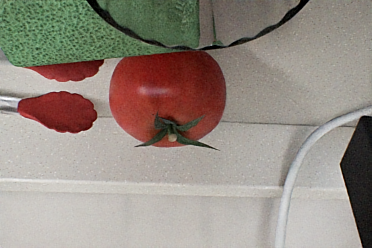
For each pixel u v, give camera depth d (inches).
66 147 14.87
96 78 14.12
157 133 12.64
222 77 12.72
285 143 15.72
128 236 14.96
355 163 2.71
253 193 15.19
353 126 16.33
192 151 15.25
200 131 12.79
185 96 11.90
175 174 14.83
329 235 15.64
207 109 12.32
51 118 14.07
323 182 15.22
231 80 14.35
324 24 12.73
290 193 14.38
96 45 10.54
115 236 14.92
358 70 14.16
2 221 14.78
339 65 13.97
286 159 15.46
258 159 15.35
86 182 14.44
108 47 10.59
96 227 14.98
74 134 15.10
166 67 11.91
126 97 12.15
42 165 14.52
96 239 14.81
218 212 15.61
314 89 14.77
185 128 12.55
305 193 15.27
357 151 2.70
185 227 15.27
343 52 13.56
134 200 15.51
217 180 14.88
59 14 9.84
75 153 14.81
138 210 15.37
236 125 15.85
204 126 12.69
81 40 10.41
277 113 15.66
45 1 9.57
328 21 12.65
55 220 14.95
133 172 14.72
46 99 14.28
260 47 13.32
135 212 15.33
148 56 12.14
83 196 15.40
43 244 14.58
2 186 14.44
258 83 14.49
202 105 12.17
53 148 14.81
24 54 10.69
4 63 12.26
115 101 12.39
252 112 15.58
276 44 13.25
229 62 13.75
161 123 12.21
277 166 15.31
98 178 14.51
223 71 14.03
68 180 14.40
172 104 11.94
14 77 14.00
